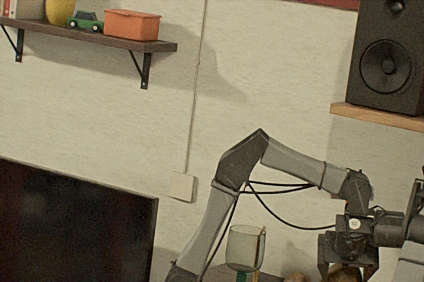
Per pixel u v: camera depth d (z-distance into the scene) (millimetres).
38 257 3083
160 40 3098
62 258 3042
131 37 3014
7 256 3137
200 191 3097
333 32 2857
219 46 3024
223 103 3035
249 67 2985
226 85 3025
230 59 3012
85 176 3287
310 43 2891
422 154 2771
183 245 3141
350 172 2373
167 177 3146
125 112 3196
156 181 3166
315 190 2924
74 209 3006
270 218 2997
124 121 3200
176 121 3114
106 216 2956
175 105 3111
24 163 3080
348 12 2832
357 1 2798
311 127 2912
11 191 3108
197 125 3082
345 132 2867
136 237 2915
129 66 3174
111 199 2943
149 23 3021
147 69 3140
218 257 3089
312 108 2906
